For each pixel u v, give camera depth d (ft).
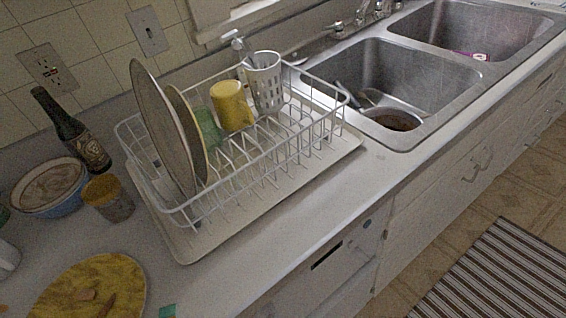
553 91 3.918
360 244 2.405
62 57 2.223
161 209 1.541
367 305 4.228
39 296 1.687
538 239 4.471
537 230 4.599
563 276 4.092
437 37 4.060
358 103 3.078
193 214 1.990
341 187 1.982
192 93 2.968
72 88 2.349
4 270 1.837
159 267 1.775
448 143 2.135
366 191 1.931
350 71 3.459
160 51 2.602
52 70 2.204
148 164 2.306
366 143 2.226
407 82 3.290
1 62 2.033
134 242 1.923
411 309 4.111
